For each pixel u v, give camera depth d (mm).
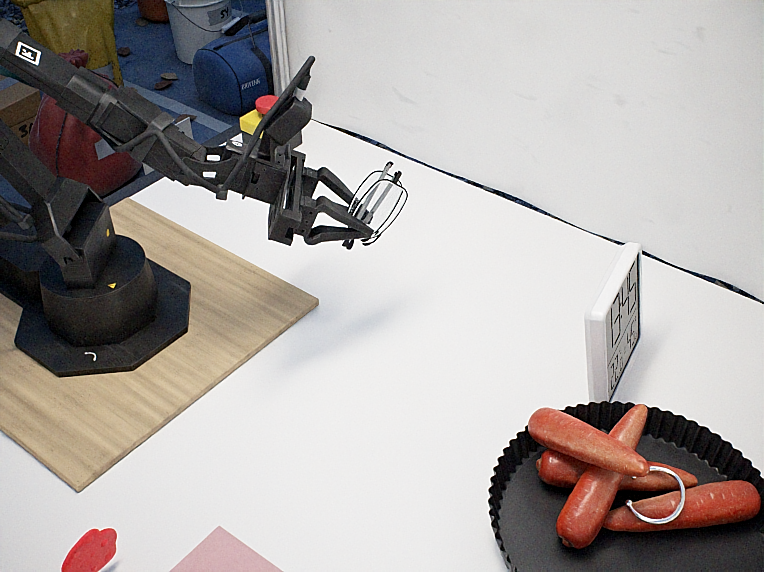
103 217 1081
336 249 1265
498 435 1007
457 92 1315
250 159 984
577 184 1259
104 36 2674
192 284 1195
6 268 1169
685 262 1214
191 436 1013
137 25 3331
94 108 935
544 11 1160
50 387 1058
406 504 939
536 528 913
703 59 1055
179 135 981
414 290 1196
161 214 1335
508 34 1213
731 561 881
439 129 1372
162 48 3189
